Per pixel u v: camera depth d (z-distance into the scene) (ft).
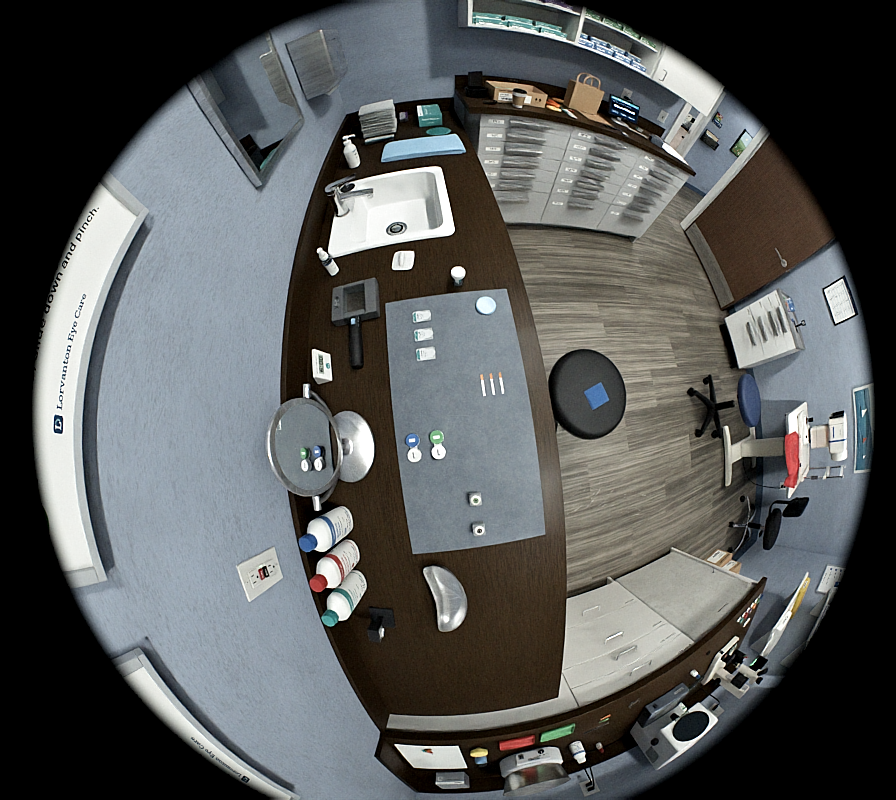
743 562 3.340
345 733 0.840
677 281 4.933
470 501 1.781
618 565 4.144
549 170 3.165
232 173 0.741
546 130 2.271
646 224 4.144
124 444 0.391
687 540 4.137
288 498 1.570
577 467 4.405
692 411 4.506
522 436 1.920
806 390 2.067
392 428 1.945
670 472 4.354
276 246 1.506
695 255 5.116
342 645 1.490
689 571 3.010
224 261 0.965
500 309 2.039
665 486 4.321
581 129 2.095
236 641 0.629
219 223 0.823
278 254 1.554
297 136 1.283
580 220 4.467
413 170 2.278
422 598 1.782
